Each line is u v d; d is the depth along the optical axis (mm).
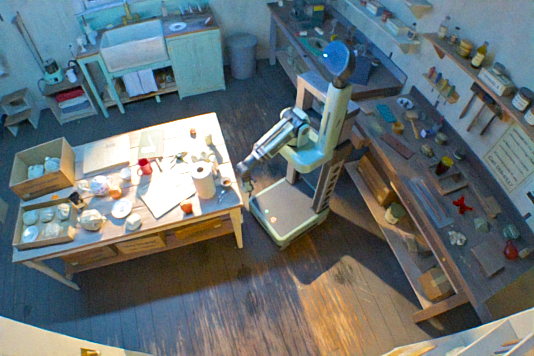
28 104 3197
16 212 2590
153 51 3006
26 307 2045
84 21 2863
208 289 2272
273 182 2909
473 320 2101
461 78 1870
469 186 1842
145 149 2058
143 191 1860
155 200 1823
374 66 2638
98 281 2253
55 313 2052
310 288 2299
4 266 2236
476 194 1793
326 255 2470
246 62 3673
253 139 3245
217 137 2169
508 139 1616
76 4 2719
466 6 1618
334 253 2481
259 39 3956
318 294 2270
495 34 1487
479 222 1667
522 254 1521
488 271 1458
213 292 2259
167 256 2423
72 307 2100
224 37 3763
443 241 1615
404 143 2077
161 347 1985
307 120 1615
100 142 2077
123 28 3058
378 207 2533
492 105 1664
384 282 2328
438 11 1864
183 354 1966
